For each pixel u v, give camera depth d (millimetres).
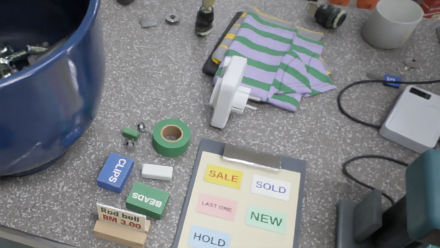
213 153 557
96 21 392
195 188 529
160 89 628
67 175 553
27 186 546
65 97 399
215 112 553
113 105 615
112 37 696
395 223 422
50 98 384
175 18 703
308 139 566
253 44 631
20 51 555
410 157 543
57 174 554
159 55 668
